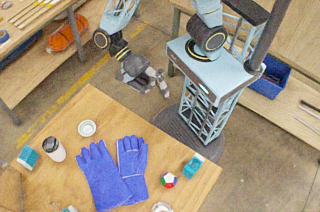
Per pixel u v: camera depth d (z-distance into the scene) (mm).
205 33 955
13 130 2163
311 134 2025
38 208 1086
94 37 852
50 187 1147
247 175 2026
